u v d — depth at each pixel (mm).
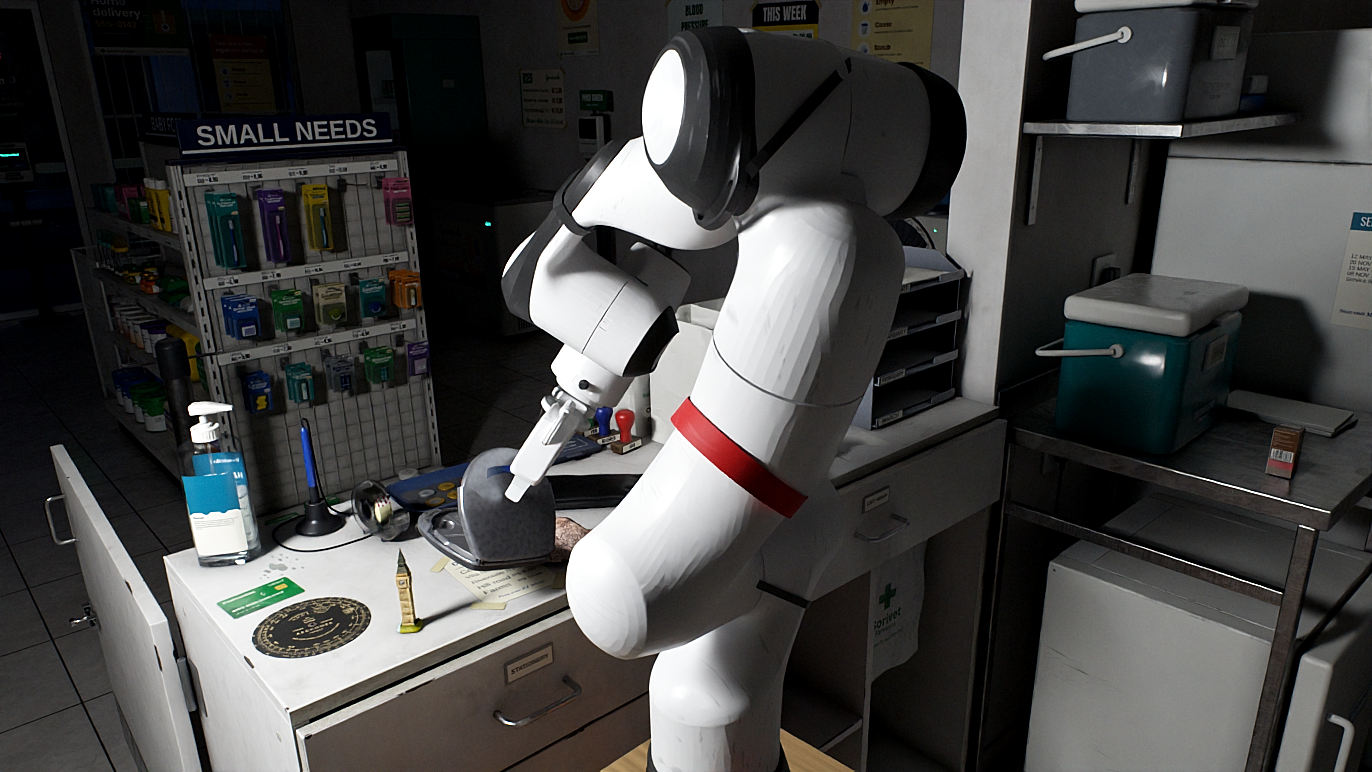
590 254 948
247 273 2943
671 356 1516
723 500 638
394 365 3366
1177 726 1675
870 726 2093
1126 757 1765
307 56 7608
